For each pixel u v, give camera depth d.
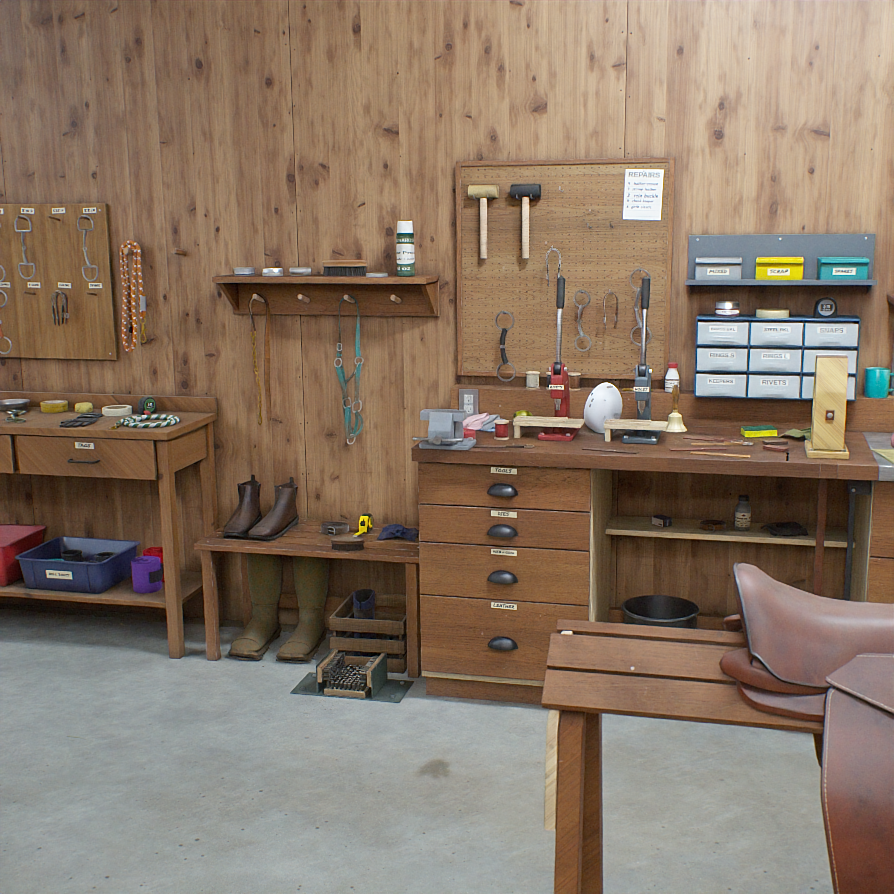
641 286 3.904
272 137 4.435
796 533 4.107
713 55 4.014
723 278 3.998
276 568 4.607
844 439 3.930
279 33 4.350
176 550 4.437
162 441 4.334
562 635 2.055
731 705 1.925
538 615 3.917
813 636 1.898
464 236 4.316
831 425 3.629
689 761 3.640
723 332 4.036
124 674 4.367
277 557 4.606
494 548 3.906
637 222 4.161
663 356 4.233
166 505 4.384
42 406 4.730
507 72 4.185
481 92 4.220
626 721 3.922
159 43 4.466
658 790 3.463
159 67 4.484
